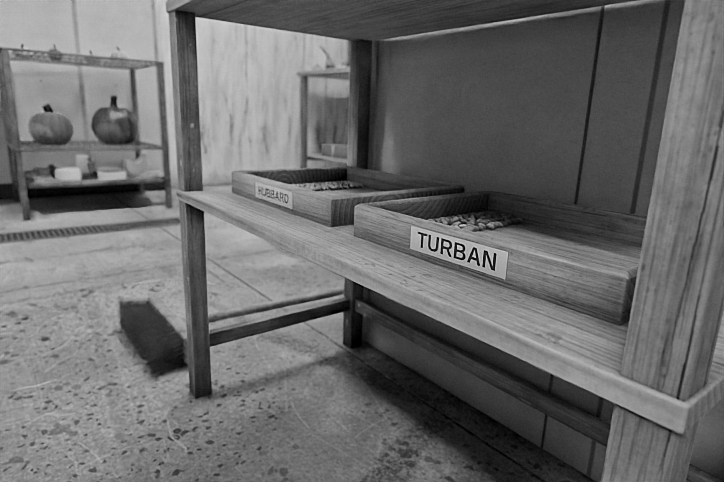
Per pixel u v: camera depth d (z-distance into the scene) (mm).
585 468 797
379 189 938
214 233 2298
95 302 1437
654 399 269
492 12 737
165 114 2711
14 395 964
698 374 265
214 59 3496
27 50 2275
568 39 735
